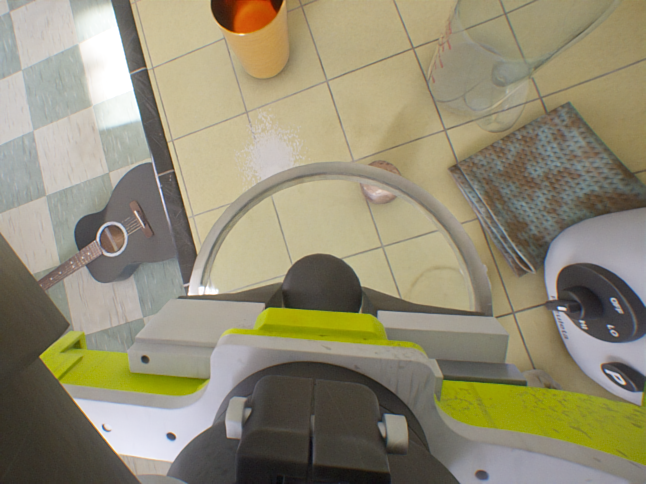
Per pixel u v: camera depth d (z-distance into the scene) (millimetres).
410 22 453
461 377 110
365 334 94
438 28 445
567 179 395
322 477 52
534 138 401
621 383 322
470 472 90
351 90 459
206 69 502
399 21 455
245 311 131
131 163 1531
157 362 112
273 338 95
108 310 1490
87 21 1642
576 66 412
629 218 334
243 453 54
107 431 108
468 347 115
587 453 86
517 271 397
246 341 94
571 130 392
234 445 63
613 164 383
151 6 528
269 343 93
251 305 135
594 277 317
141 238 1376
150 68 519
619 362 324
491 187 407
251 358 93
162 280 1456
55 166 1603
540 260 390
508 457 87
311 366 87
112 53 1599
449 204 424
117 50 1595
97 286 1509
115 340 1472
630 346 313
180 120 502
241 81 490
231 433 59
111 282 1411
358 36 464
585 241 340
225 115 490
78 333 139
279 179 238
